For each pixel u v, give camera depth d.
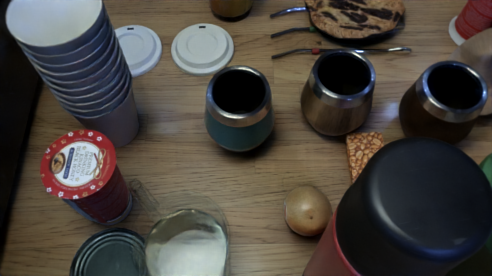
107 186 0.412
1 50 0.479
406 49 0.586
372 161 0.233
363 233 0.235
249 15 0.632
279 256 0.472
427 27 0.616
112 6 0.645
